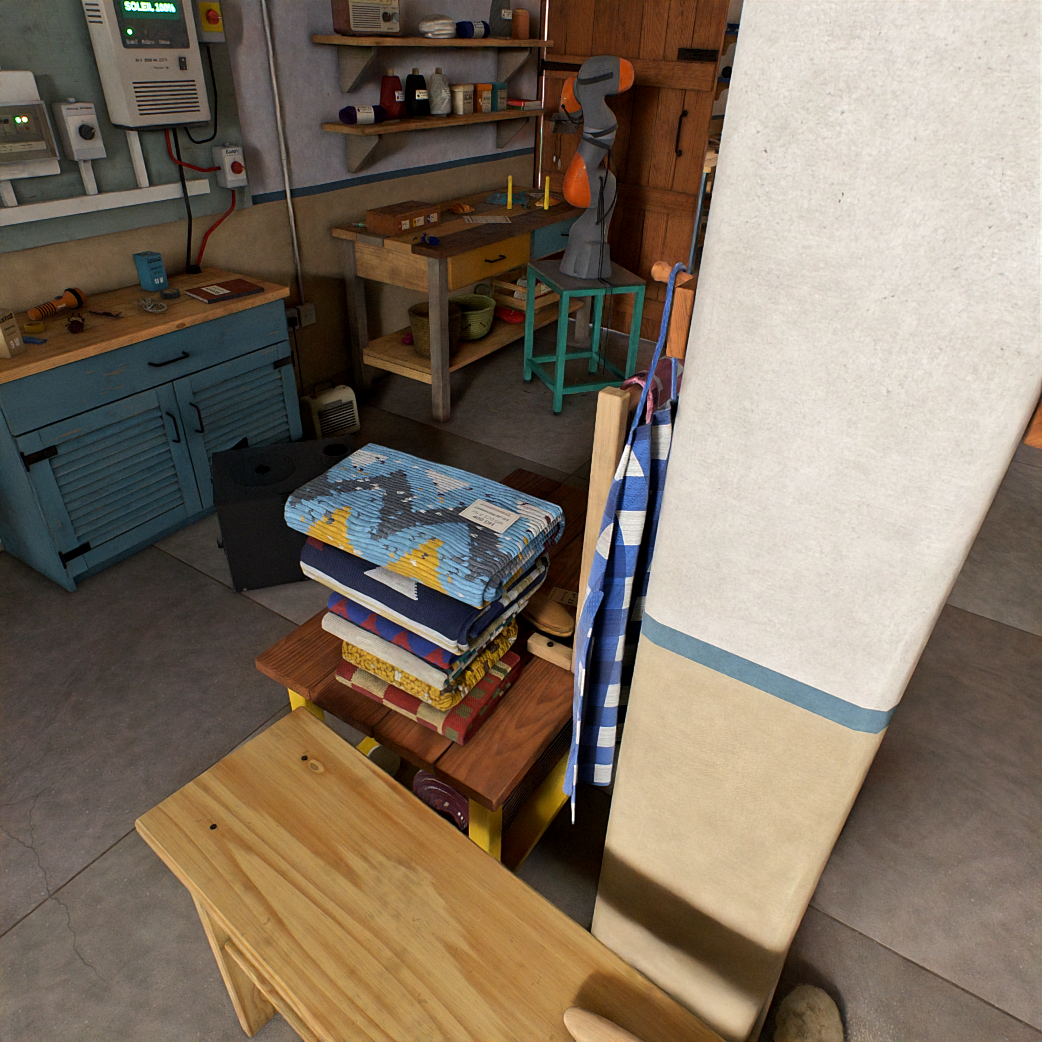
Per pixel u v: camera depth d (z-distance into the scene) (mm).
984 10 486
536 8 3933
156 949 1468
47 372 2048
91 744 1872
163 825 1076
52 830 1673
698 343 702
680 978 1202
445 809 1470
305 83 2912
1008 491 3100
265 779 1147
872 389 631
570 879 1619
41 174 2186
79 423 2171
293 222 3058
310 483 1192
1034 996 1454
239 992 1260
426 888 1012
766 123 584
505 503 1165
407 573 1091
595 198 3190
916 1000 1440
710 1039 872
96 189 2357
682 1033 877
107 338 2164
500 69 3817
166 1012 1377
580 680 1011
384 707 1327
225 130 2678
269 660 1414
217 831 1071
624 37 3769
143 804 1736
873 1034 1388
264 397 2720
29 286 2325
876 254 584
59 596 2337
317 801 1118
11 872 1589
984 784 1866
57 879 1580
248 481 2286
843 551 712
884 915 1578
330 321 3436
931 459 631
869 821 1766
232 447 2549
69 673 2069
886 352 612
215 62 2566
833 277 608
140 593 2362
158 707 1979
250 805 1108
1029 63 486
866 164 560
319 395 3147
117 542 2405
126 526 2420
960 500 635
